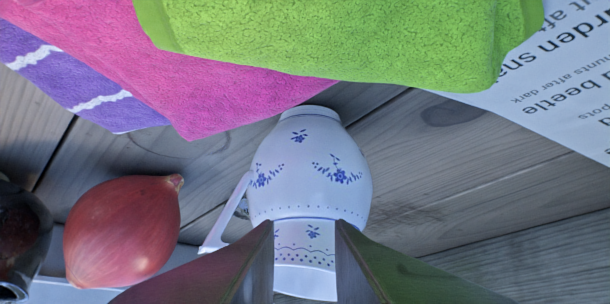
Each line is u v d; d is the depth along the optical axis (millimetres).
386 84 250
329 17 161
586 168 334
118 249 313
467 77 186
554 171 340
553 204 396
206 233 487
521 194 378
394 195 386
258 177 244
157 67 202
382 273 98
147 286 91
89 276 322
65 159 339
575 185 361
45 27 188
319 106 265
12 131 304
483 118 278
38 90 262
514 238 458
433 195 384
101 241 312
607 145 290
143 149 322
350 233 132
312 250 224
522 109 257
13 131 304
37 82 221
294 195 232
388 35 173
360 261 108
